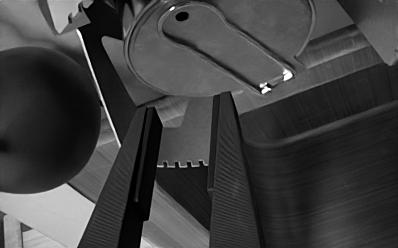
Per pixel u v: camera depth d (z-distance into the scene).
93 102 0.251
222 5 0.189
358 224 0.678
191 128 0.248
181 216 0.442
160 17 0.186
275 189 0.711
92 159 0.356
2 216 2.364
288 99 0.665
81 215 0.415
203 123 0.250
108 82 0.242
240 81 0.219
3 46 0.271
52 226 0.420
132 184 0.149
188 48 0.199
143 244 0.475
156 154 0.164
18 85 0.225
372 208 0.680
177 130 0.246
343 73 0.335
